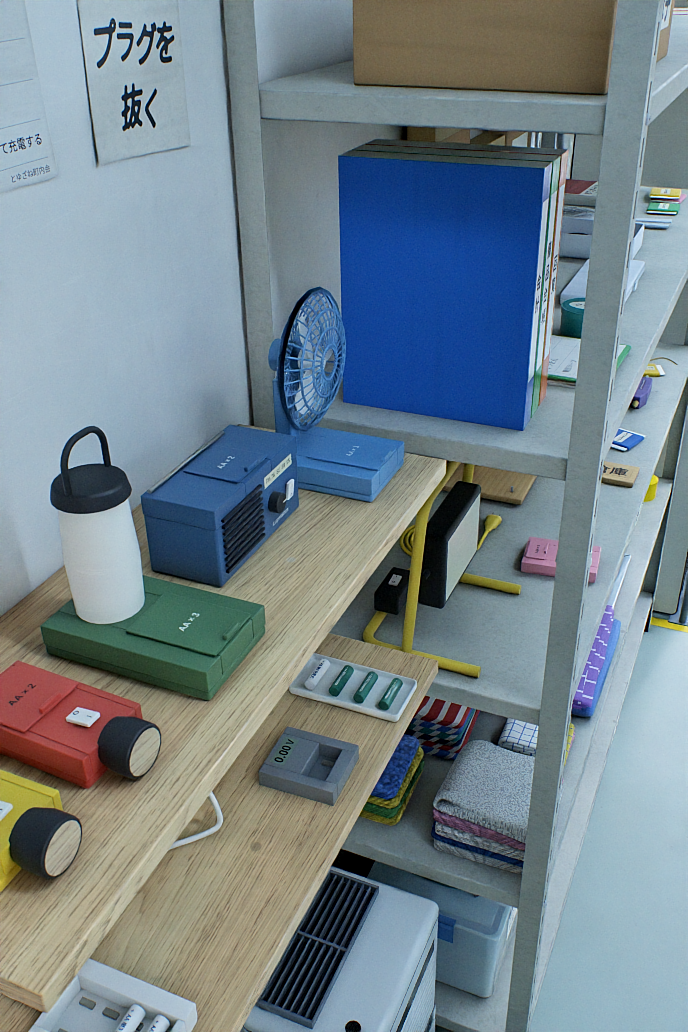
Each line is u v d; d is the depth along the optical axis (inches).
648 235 77.08
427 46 40.46
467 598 60.82
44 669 32.64
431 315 45.89
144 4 36.28
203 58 40.49
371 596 61.21
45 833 24.53
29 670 30.57
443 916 67.33
